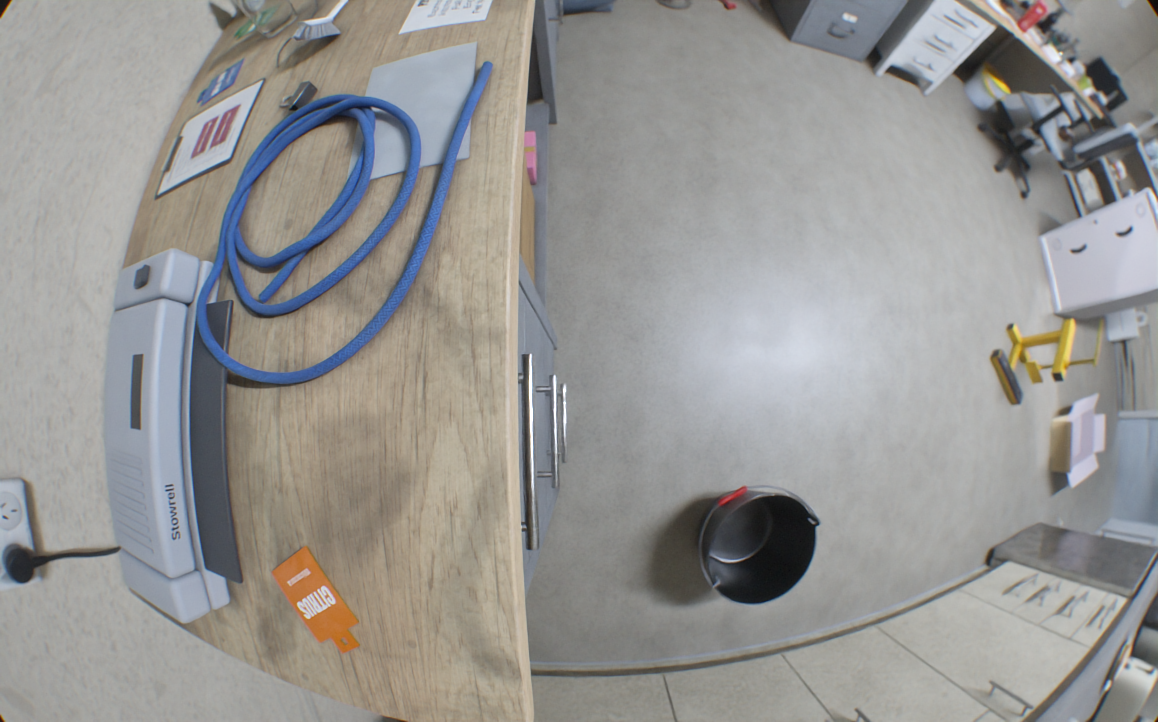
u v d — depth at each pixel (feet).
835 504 3.566
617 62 4.166
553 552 3.594
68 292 0.620
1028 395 3.581
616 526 3.610
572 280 3.859
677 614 3.493
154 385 0.601
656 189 3.949
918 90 4.162
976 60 3.999
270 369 0.820
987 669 1.460
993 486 3.473
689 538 3.580
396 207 0.823
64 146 0.421
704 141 4.011
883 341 3.733
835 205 3.911
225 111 0.928
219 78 0.968
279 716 1.383
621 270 3.860
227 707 1.031
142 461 0.571
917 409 3.639
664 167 3.977
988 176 3.980
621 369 3.762
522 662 0.747
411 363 0.813
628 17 4.278
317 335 0.825
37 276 0.446
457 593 0.759
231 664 1.215
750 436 3.669
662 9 4.300
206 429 0.708
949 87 4.203
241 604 0.752
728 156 3.986
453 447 0.793
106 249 0.797
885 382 3.685
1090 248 2.583
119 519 0.555
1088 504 3.232
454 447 0.793
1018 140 4.106
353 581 0.763
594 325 3.809
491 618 0.752
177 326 0.678
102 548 0.683
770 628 3.436
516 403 0.886
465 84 0.891
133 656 0.623
